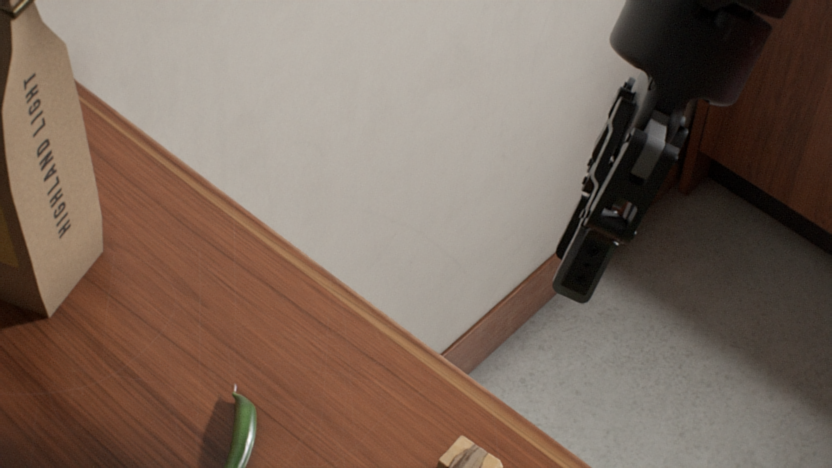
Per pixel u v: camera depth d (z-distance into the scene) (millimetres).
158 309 924
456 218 1752
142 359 898
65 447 852
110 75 1125
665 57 719
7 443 852
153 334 911
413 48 1463
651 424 1993
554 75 1751
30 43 790
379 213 1595
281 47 1285
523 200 1879
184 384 887
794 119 2026
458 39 1524
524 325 2100
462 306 1909
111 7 1084
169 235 966
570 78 1791
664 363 2063
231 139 1302
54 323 913
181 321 919
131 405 875
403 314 1781
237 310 926
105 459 848
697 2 709
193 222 974
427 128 1576
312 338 914
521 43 1639
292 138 1379
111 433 861
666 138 726
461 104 1606
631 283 2159
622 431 1984
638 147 703
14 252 869
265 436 864
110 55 1113
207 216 978
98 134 1026
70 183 885
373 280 1670
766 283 2168
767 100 2043
